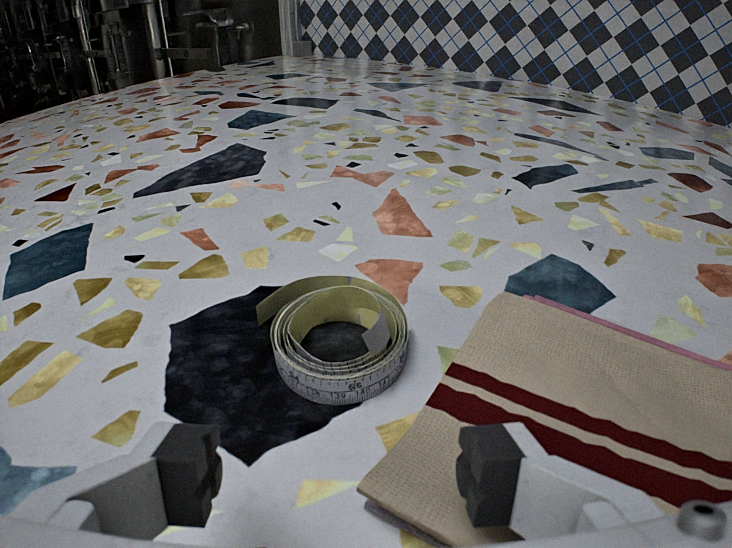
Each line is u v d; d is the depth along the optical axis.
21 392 0.163
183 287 0.228
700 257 0.246
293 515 0.126
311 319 0.192
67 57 2.901
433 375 0.175
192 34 1.712
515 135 0.453
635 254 0.250
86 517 0.056
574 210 0.300
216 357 0.185
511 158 0.391
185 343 0.192
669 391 0.145
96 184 0.360
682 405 0.139
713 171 0.382
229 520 0.124
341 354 0.186
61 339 0.192
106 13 2.260
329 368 0.161
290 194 0.326
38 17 3.093
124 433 0.150
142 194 0.336
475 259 0.247
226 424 0.155
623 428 0.134
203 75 0.851
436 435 0.136
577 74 0.679
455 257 0.249
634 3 0.564
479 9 0.737
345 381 0.155
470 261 0.246
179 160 0.401
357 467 0.141
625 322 0.198
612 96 0.657
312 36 1.031
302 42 1.017
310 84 0.705
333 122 0.496
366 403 0.164
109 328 0.200
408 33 0.858
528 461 0.078
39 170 0.405
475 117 0.514
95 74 2.634
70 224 0.295
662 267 0.237
